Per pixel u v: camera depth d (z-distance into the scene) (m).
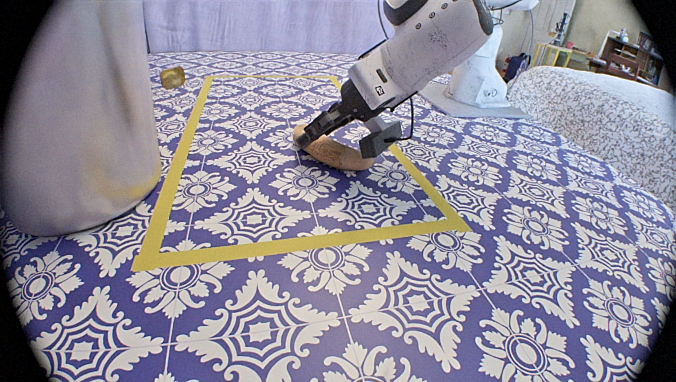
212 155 0.533
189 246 0.353
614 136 1.178
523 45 5.053
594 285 0.351
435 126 0.745
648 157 1.045
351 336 0.280
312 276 0.334
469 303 0.321
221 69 1.028
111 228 0.362
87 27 0.250
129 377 0.224
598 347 0.279
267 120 0.683
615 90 1.316
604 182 0.591
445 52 0.368
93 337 0.246
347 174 0.520
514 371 0.259
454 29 0.348
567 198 0.521
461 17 0.340
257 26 1.287
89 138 0.299
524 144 0.710
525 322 0.304
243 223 0.395
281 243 0.371
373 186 0.496
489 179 0.550
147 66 0.370
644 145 1.058
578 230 0.445
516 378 0.253
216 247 0.356
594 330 0.296
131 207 0.387
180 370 0.237
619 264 0.386
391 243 0.388
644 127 1.055
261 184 0.472
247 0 1.213
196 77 0.930
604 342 0.283
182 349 0.252
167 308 0.283
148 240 0.353
